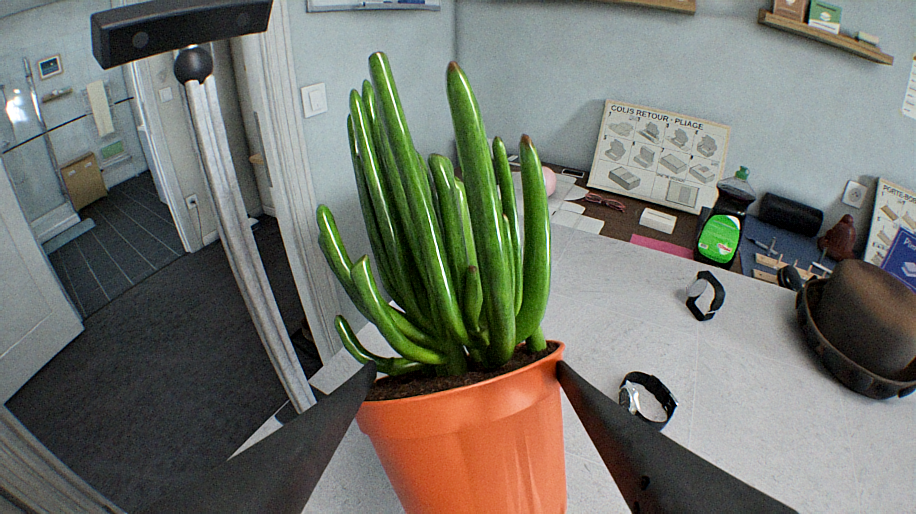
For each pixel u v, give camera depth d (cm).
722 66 98.4
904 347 30.6
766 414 37.6
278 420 38.9
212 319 180.4
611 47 114.6
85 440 109.2
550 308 56.2
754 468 32.0
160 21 15.4
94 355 150.2
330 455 10.5
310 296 116.9
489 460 14.8
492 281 13.4
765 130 100.2
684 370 45.1
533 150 14.7
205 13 17.7
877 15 59.5
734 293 57.9
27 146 253.4
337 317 19.1
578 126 135.6
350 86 103.6
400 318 17.6
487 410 14.6
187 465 111.9
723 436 36.2
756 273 83.4
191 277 211.3
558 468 16.8
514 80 138.7
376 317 16.1
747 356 45.9
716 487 6.4
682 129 111.2
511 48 132.4
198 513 5.6
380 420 15.3
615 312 55.1
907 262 64.5
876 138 77.3
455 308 15.1
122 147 360.5
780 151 100.3
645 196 118.4
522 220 78.8
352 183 117.6
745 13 85.5
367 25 100.3
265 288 29.8
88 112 306.9
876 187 83.6
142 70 164.1
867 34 60.8
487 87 145.7
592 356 48.1
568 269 64.4
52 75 253.4
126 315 178.6
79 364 143.3
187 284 205.2
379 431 15.5
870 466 27.5
